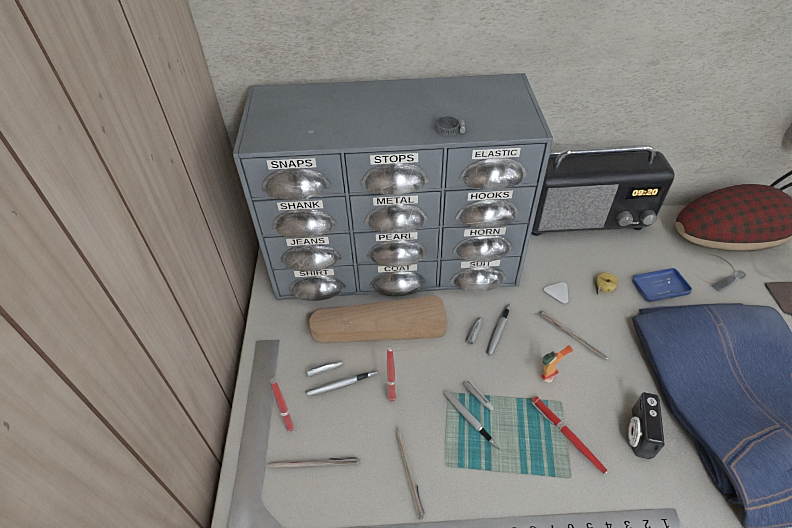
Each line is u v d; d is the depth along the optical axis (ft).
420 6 2.760
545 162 2.619
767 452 2.373
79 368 1.580
